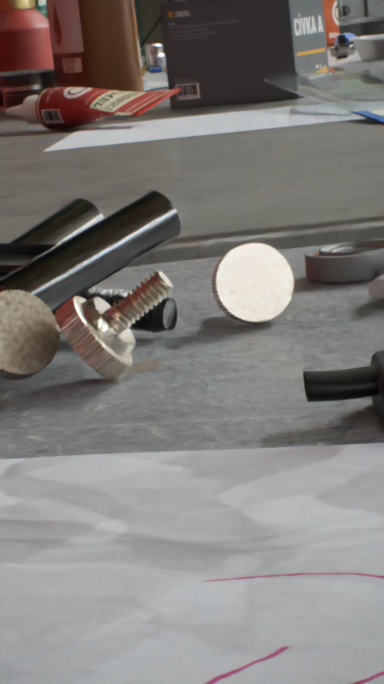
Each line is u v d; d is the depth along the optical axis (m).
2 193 0.928
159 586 0.267
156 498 0.321
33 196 0.895
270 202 0.758
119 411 0.398
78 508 0.320
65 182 0.952
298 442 0.356
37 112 1.407
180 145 1.121
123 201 0.826
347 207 0.713
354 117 1.197
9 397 0.424
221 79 1.506
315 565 0.269
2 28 1.993
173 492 0.325
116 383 0.428
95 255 0.455
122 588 0.269
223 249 0.675
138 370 0.440
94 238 0.456
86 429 0.385
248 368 0.430
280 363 0.432
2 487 0.340
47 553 0.293
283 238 0.675
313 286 0.534
